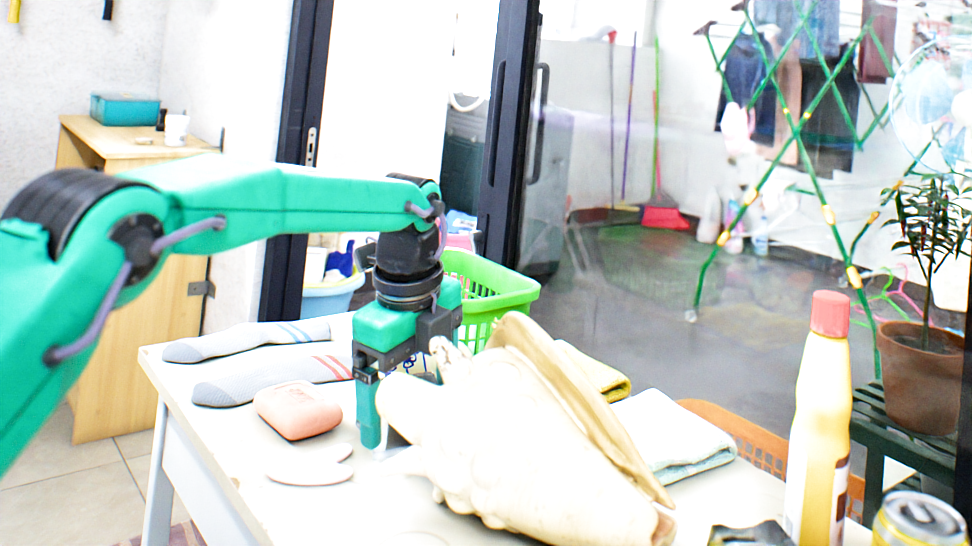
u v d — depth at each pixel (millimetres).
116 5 2871
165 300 2271
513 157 1394
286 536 658
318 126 2180
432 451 677
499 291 1159
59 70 2762
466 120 3971
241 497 708
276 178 568
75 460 2069
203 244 513
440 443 671
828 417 667
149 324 2245
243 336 1030
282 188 576
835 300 694
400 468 690
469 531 687
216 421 828
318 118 2179
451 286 827
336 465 757
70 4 2778
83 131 2445
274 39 2169
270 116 2135
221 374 934
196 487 869
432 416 684
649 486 654
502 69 1460
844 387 677
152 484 963
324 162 3402
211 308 2318
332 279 3060
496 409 673
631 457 659
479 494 652
